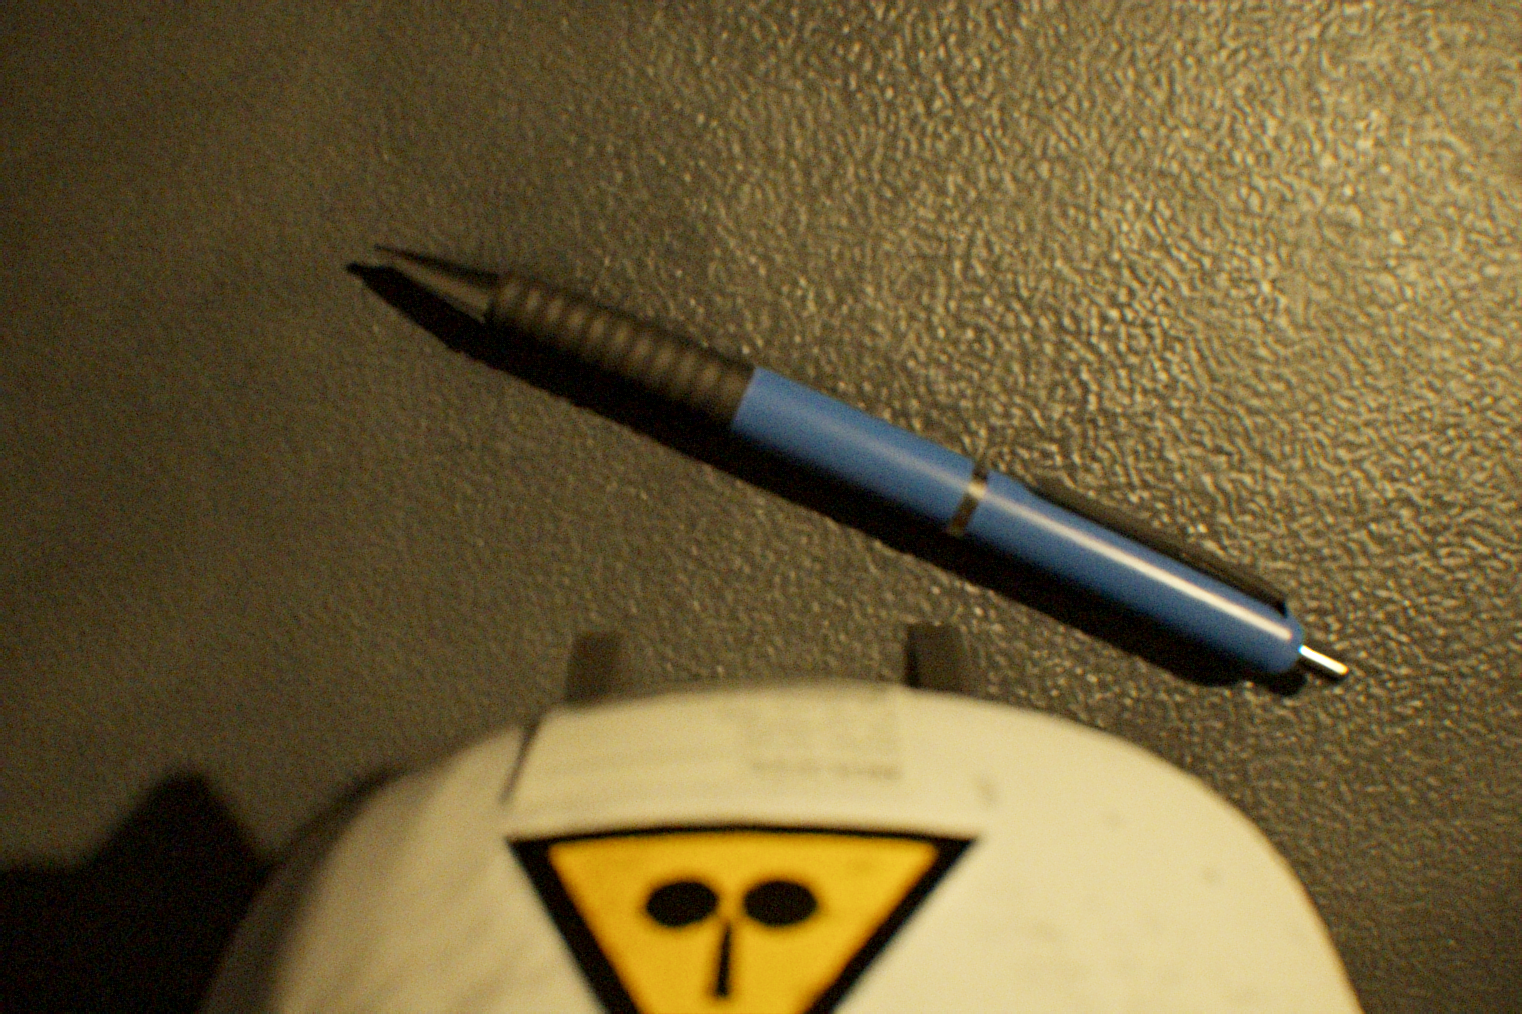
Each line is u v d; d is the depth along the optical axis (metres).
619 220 0.174
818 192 0.172
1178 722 0.175
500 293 0.166
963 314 0.172
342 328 0.177
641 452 0.176
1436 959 0.175
